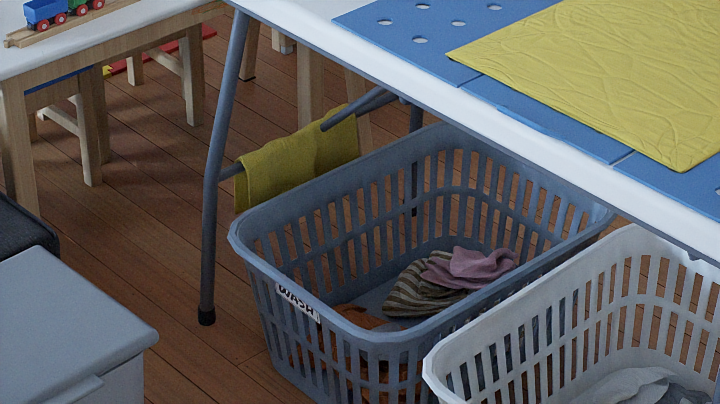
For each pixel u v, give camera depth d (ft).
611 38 6.201
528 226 8.608
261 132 10.237
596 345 8.371
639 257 7.920
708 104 5.754
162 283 8.803
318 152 8.423
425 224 9.341
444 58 6.070
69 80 9.149
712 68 5.998
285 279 7.434
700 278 8.903
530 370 7.590
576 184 5.553
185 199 9.543
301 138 8.236
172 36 9.811
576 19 6.342
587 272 7.686
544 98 5.763
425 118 10.418
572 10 6.416
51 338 6.104
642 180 5.330
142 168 9.842
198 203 9.507
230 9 8.653
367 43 6.210
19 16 8.082
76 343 6.080
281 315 8.310
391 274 8.831
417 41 6.221
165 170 9.825
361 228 8.527
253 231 7.956
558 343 7.697
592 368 8.007
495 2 6.495
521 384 7.572
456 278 8.375
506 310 7.281
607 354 8.306
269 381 8.085
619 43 6.165
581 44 6.152
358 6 6.485
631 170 5.386
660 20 6.346
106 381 6.074
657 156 5.429
